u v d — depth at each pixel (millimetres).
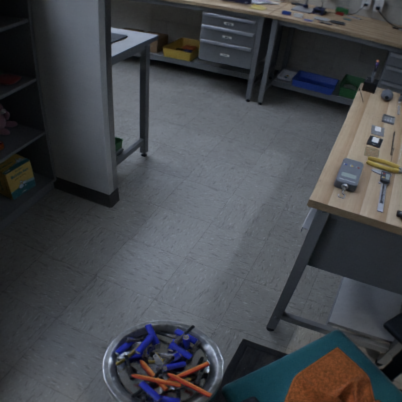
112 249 2103
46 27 1698
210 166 2726
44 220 2224
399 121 1642
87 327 1732
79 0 1546
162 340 1108
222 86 3715
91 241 2134
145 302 1865
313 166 2818
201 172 2668
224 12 3053
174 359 1042
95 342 1677
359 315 1675
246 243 2207
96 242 2131
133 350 1050
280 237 2259
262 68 3704
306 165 2820
